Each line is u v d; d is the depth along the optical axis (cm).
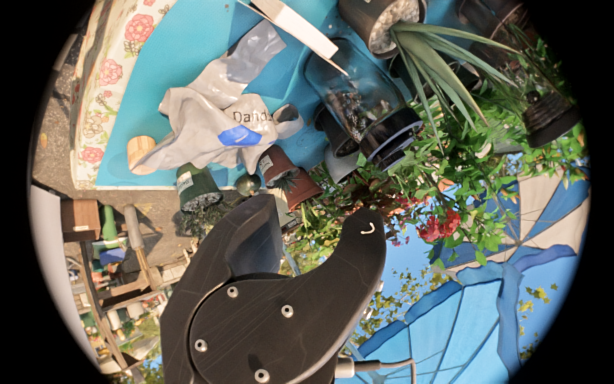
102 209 109.1
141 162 18.5
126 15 9.3
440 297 111.4
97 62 12.3
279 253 15.5
